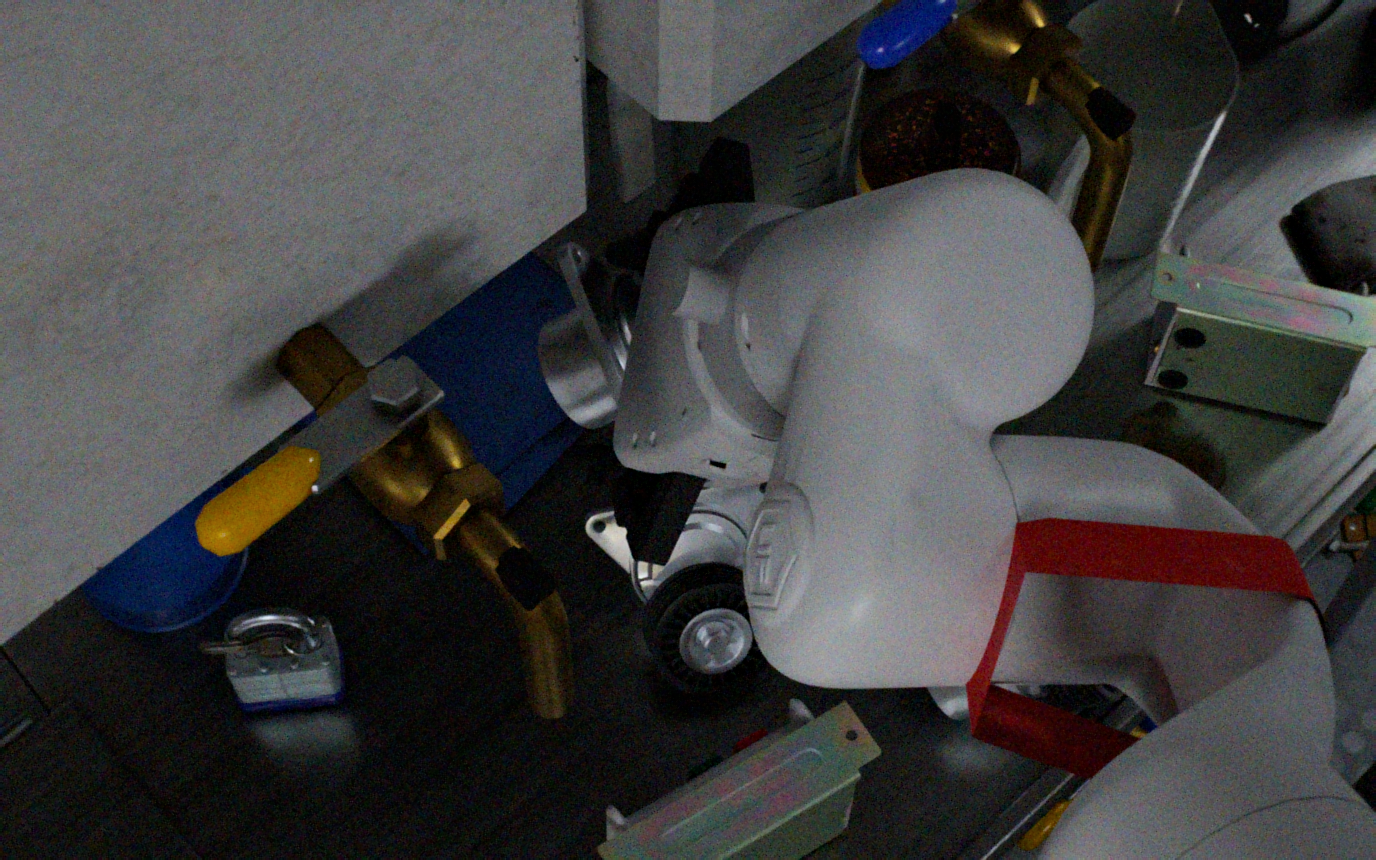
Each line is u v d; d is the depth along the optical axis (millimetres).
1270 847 427
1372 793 1861
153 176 486
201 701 973
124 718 967
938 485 563
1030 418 1065
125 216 488
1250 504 1042
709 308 658
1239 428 1065
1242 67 1192
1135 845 444
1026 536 563
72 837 928
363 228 570
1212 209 1137
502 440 1042
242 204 520
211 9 460
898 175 1048
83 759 948
